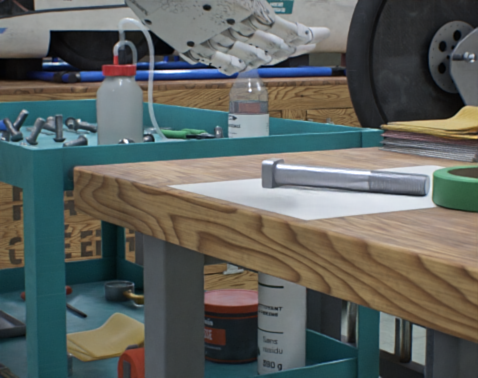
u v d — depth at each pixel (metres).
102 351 1.710
